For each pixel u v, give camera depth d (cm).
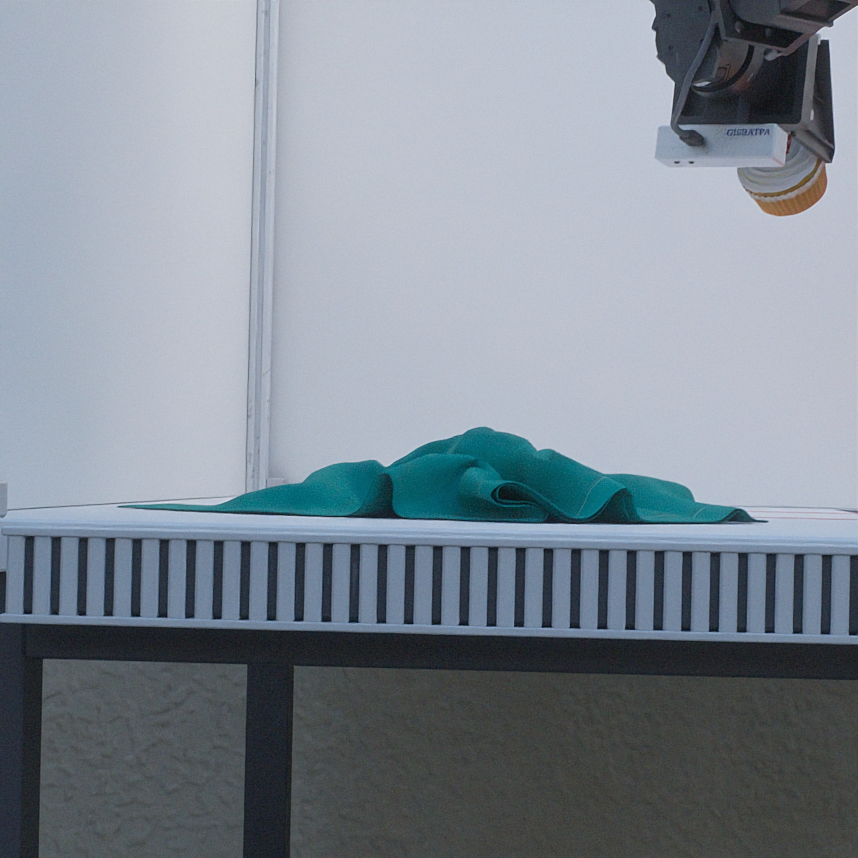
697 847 230.6
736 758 230.5
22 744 101.0
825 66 154.3
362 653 99.9
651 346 210.5
